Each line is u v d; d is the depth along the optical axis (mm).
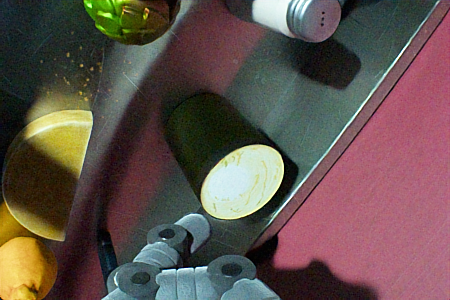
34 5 259
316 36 252
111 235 416
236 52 358
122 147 361
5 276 314
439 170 278
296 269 347
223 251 393
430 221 270
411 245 274
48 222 335
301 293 333
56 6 267
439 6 301
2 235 353
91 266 428
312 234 348
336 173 352
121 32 244
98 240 411
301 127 373
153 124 362
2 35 259
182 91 356
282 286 351
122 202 397
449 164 273
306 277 335
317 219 350
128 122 349
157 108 355
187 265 219
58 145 301
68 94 309
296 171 359
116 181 379
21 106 296
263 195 327
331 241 330
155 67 331
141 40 253
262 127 416
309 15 240
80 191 367
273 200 367
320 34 253
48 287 340
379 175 317
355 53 352
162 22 246
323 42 390
